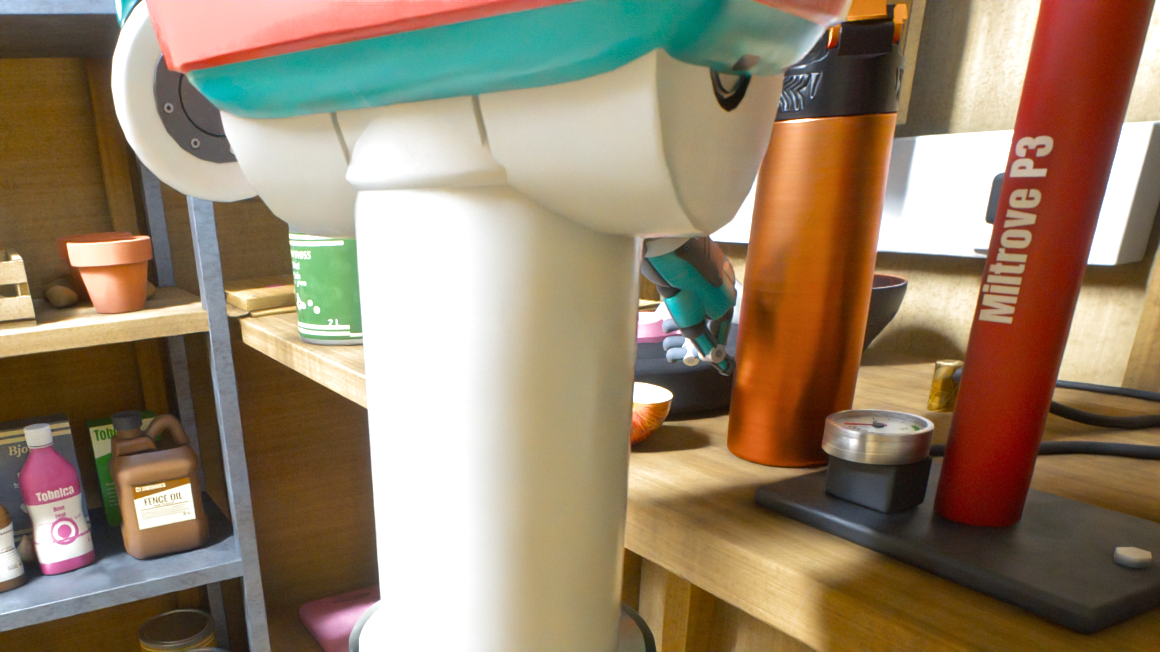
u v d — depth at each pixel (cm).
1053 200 36.8
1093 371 72.2
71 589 134.8
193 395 172.9
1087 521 42.6
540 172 22.0
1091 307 71.4
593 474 27.1
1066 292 38.1
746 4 19.0
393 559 29.9
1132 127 63.2
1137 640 34.8
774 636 111.5
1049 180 36.6
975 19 74.7
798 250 50.5
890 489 44.1
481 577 27.8
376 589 189.1
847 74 46.4
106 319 122.8
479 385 25.3
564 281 24.1
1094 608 35.0
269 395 179.3
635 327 27.0
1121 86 34.9
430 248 24.2
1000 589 38.0
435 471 26.9
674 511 50.1
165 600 186.0
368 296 26.9
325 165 25.6
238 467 135.4
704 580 48.0
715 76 21.5
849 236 49.6
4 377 157.8
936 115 79.3
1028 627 36.2
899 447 43.1
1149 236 66.6
